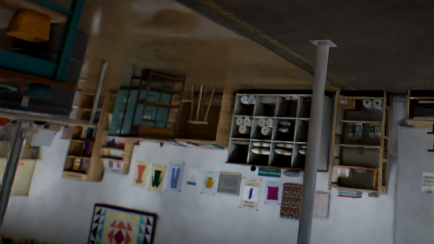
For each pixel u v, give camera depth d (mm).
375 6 2603
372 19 2841
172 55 4389
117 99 6980
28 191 8143
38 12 2355
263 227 5967
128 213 6945
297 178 5987
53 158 8125
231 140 6147
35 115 4151
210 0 2705
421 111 5583
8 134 7822
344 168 5526
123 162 7169
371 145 5710
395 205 5300
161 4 2846
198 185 6604
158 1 2791
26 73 2162
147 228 6693
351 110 5845
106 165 7409
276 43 3621
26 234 7820
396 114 5702
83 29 3627
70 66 3624
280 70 4738
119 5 2927
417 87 5142
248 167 6348
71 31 2396
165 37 3693
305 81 5296
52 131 4879
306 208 3078
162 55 4426
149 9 2968
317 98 3309
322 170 5660
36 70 2213
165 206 6734
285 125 5969
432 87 5072
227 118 6382
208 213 6385
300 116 5897
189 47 3990
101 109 7545
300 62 4270
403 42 3316
